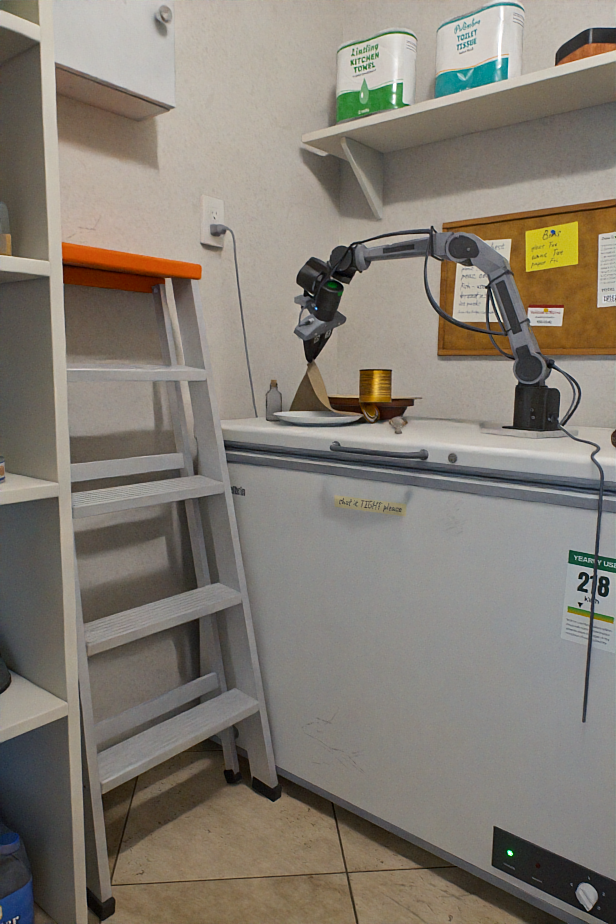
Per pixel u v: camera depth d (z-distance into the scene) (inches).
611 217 63.68
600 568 42.34
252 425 61.38
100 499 51.10
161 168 62.95
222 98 67.60
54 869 47.40
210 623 62.66
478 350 73.19
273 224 74.87
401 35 69.31
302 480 57.15
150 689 68.28
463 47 64.62
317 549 56.89
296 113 75.85
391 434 54.37
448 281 74.83
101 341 60.00
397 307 79.65
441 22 66.06
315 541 56.94
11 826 51.07
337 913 49.21
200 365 59.80
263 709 61.58
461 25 64.53
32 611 45.58
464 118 67.42
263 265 74.34
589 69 56.19
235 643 62.03
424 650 51.21
